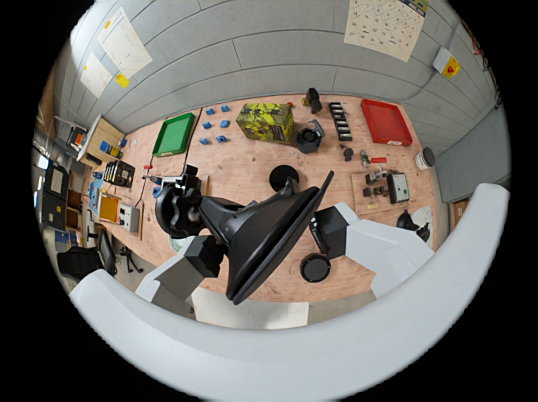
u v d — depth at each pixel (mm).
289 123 364
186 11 173
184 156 478
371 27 200
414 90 353
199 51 321
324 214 52
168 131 548
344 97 485
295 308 268
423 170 326
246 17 236
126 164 464
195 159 464
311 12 213
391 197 306
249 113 367
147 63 290
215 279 307
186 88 463
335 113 441
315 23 246
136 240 370
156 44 237
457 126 372
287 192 67
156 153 469
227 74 432
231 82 470
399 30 157
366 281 248
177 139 514
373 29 204
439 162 865
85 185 680
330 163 395
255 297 279
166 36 227
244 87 498
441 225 684
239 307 283
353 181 354
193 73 402
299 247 323
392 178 308
